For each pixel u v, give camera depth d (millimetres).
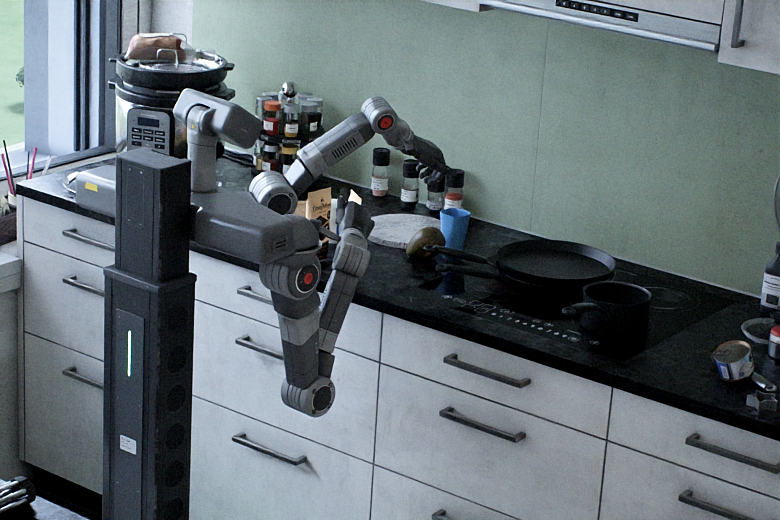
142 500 4044
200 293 4630
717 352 3932
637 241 4584
